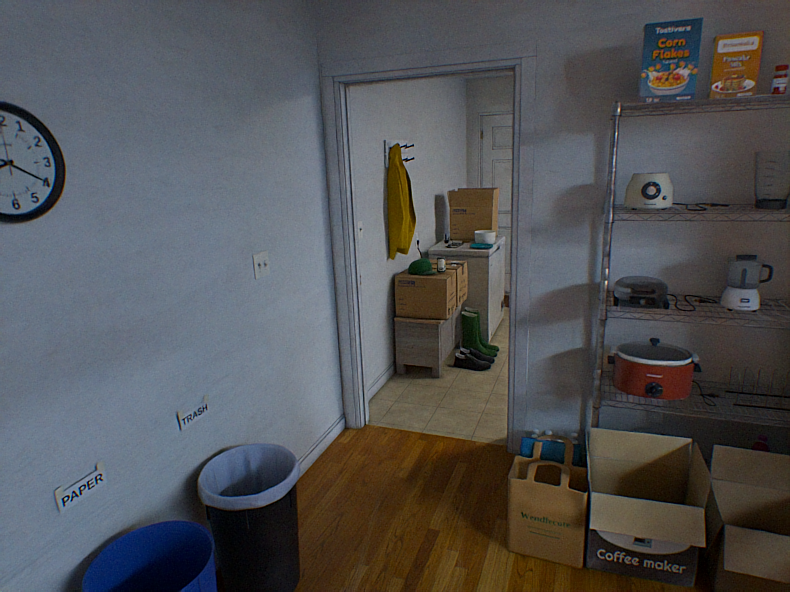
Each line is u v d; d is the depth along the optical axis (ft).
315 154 9.217
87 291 5.183
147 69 5.714
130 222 5.618
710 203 7.135
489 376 13.100
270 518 6.253
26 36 4.500
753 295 6.932
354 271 10.082
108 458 5.524
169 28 5.971
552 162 8.227
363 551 7.483
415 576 7.004
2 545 4.551
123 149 5.483
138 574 5.640
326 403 10.149
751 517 7.070
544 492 6.942
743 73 6.340
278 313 8.400
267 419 8.276
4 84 4.356
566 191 8.266
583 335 8.758
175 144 6.153
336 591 6.814
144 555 5.657
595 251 8.347
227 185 7.063
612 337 8.602
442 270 13.051
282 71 8.124
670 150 7.626
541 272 8.730
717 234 7.695
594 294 8.524
